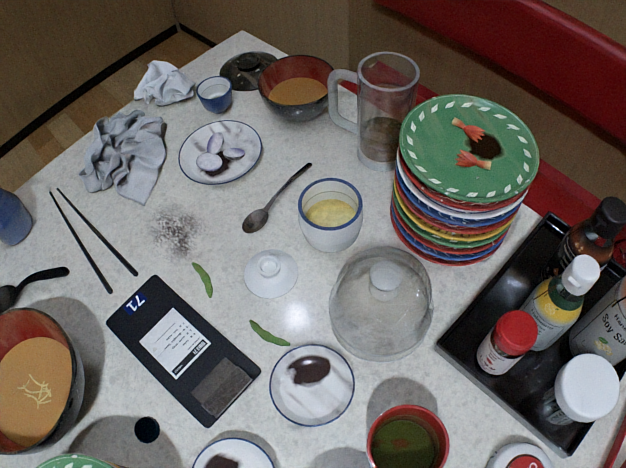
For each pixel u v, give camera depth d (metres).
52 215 0.664
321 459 0.483
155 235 0.636
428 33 1.072
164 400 0.521
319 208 0.621
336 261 0.603
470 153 0.494
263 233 0.629
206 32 1.862
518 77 0.968
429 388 0.517
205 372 0.534
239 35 0.854
